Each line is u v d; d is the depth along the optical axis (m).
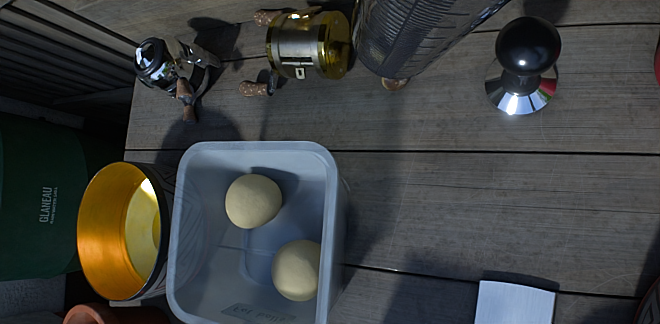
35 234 0.880
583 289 0.260
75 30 0.743
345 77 0.367
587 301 0.258
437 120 0.323
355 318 0.331
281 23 0.331
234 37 0.436
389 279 0.323
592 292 0.257
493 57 0.310
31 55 0.892
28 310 1.327
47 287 1.410
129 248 0.445
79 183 0.993
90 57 0.893
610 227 0.258
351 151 0.366
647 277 0.242
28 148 0.885
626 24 0.267
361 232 0.339
